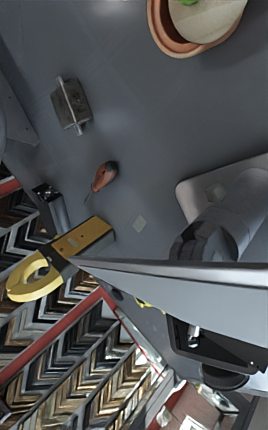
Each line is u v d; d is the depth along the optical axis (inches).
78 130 12.49
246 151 7.41
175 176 10.18
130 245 16.28
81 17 9.21
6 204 64.75
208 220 5.29
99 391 64.83
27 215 67.43
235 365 11.29
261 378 13.23
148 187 11.83
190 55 5.46
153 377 75.33
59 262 14.33
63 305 65.94
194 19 4.56
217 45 6.39
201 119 7.96
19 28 12.60
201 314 6.38
